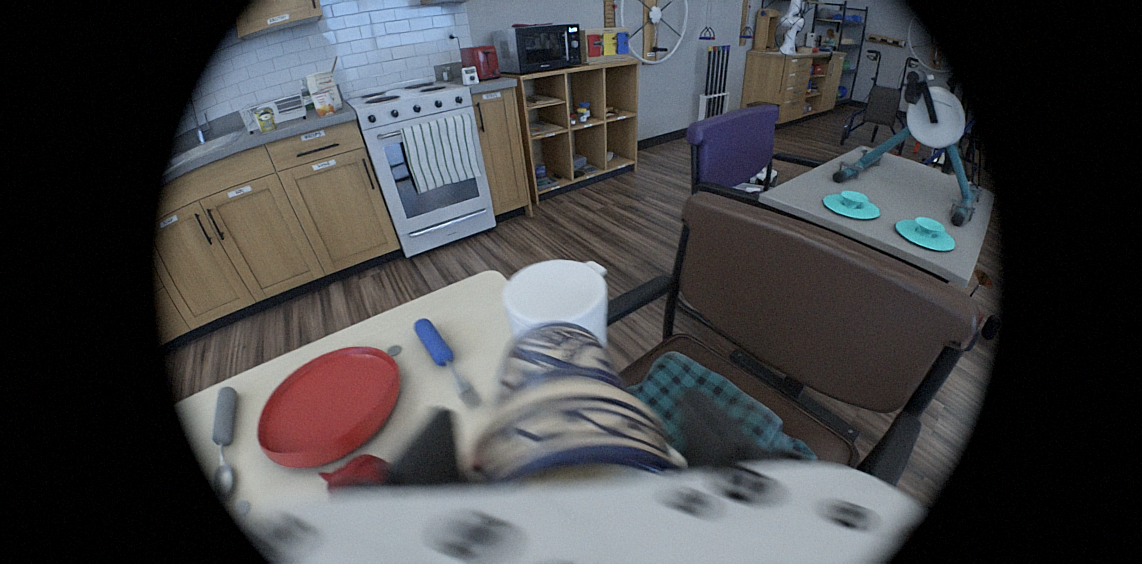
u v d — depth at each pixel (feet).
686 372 2.652
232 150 4.713
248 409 1.649
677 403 2.521
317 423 1.570
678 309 5.687
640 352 5.021
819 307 2.077
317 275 6.392
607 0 9.081
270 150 5.136
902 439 1.643
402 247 7.163
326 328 5.781
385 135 5.751
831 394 2.156
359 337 2.064
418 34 7.126
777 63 12.404
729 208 2.392
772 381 4.337
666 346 3.107
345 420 1.584
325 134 5.517
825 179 3.706
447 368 1.846
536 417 0.365
